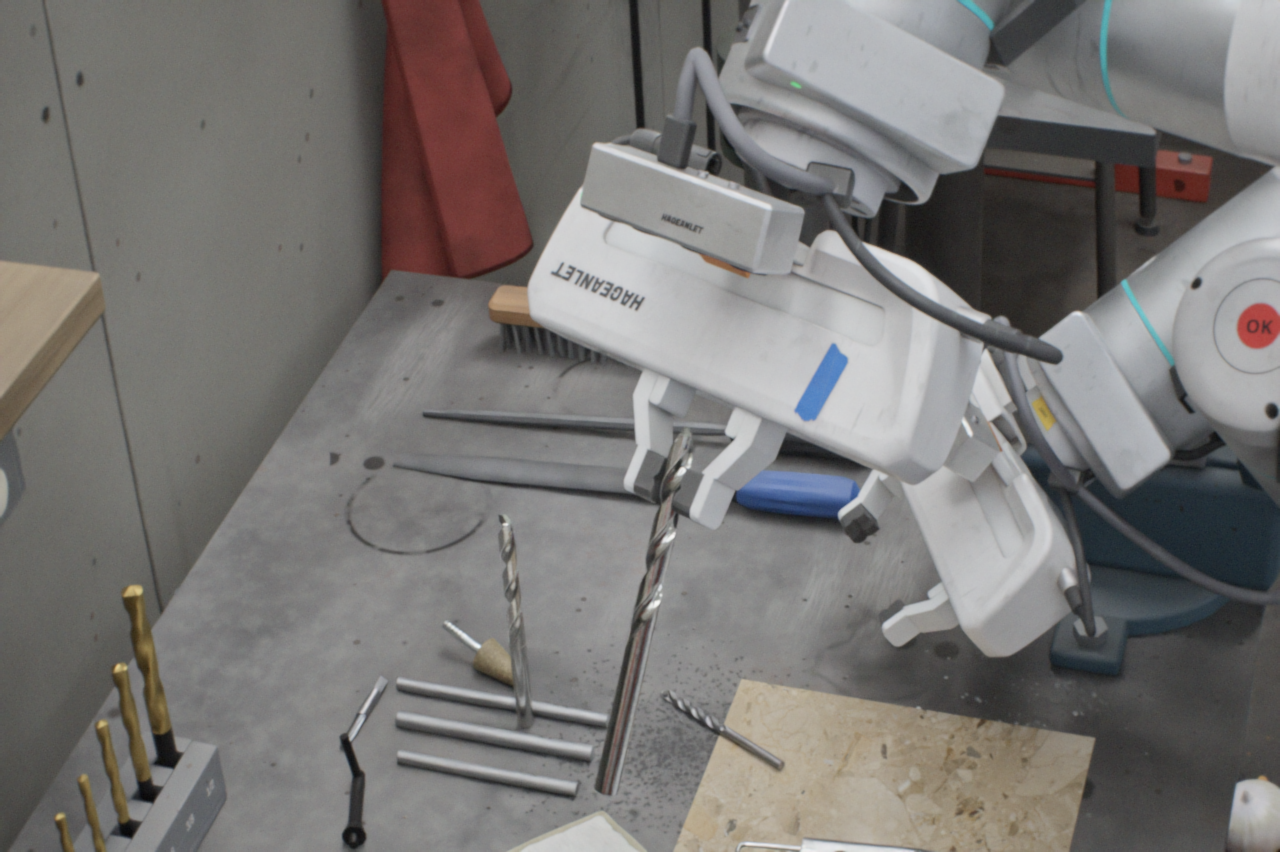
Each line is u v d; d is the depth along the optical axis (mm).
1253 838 2614
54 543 1548
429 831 1456
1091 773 1465
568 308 1040
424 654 1577
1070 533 1399
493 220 1944
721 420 1752
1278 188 1370
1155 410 1388
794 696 1528
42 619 1546
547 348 1827
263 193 1775
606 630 1586
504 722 1525
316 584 1636
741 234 929
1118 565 1574
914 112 953
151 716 1429
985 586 1397
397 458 1729
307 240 1862
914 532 1646
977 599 1395
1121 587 1567
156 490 1677
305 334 1884
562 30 2365
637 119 2242
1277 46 967
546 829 1453
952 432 971
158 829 1409
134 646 1397
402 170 1928
